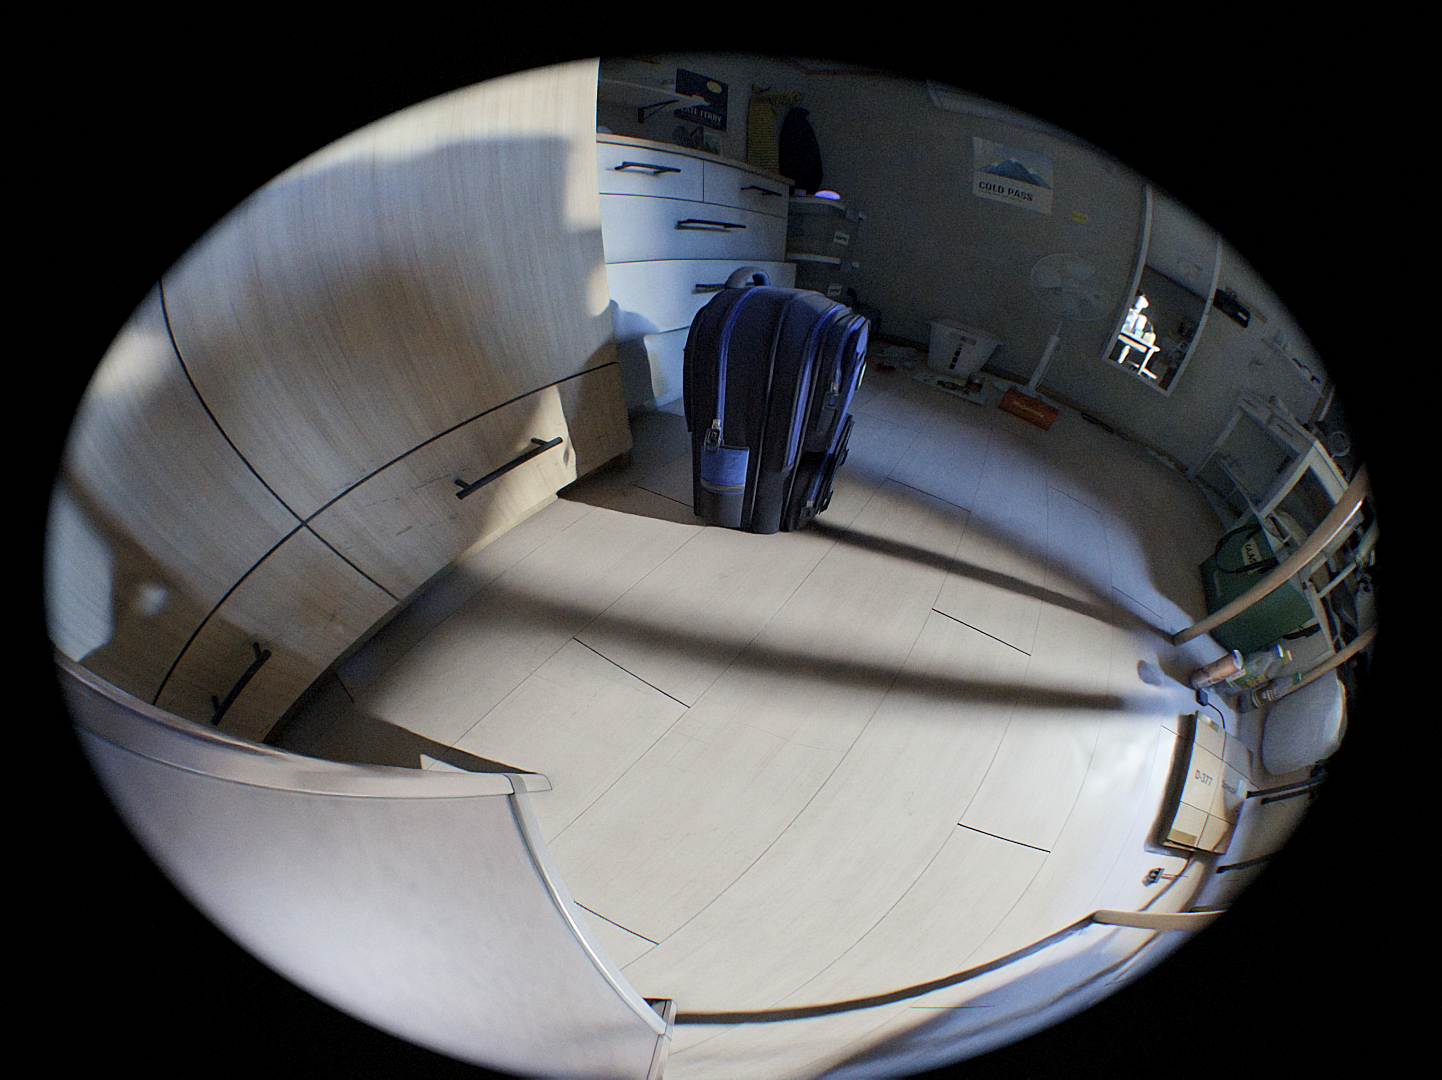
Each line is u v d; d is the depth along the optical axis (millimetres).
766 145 495
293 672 313
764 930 232
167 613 131
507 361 363
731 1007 137
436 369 300
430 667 440
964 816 311
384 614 425
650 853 303
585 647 471
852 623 495
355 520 328
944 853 281
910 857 284
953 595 523
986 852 271
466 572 550
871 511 642
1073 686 409
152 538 101
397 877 93
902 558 571
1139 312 552
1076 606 504
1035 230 560
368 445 293
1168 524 687
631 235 422
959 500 675
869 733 395
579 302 368
